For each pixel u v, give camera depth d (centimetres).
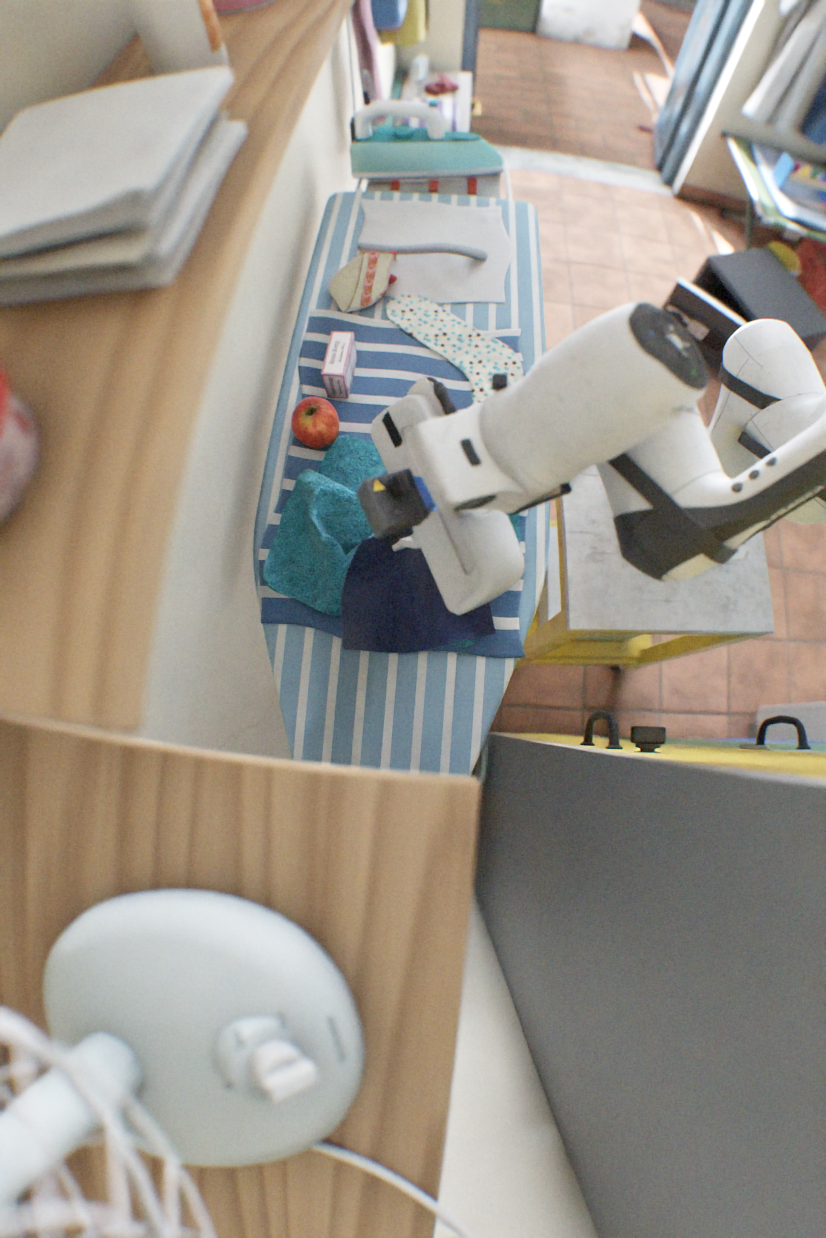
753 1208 13.9
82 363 17.6
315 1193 20.7
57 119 16.7
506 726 147.8
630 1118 27.7
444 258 77.4
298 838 25.4
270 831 25.5
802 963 17.4
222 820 25.5
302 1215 20.3
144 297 18.2
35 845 24.9
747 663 151.3
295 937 23.0
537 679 150.5
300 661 64.3
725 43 123.4
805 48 103.3
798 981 17.3
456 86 144.9
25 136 16.5
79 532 16.1
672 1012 26.9
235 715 73.1
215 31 19.6
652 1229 20.1
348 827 25.5
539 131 204.7
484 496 35.9
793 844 20.1
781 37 108.3
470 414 36.5
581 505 83.7
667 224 190.8
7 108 18.0
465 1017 64.6
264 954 21.6
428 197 81.2
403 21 98.0
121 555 15.9
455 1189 32.2
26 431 15.6
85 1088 11.4
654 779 36.4
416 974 23.9
